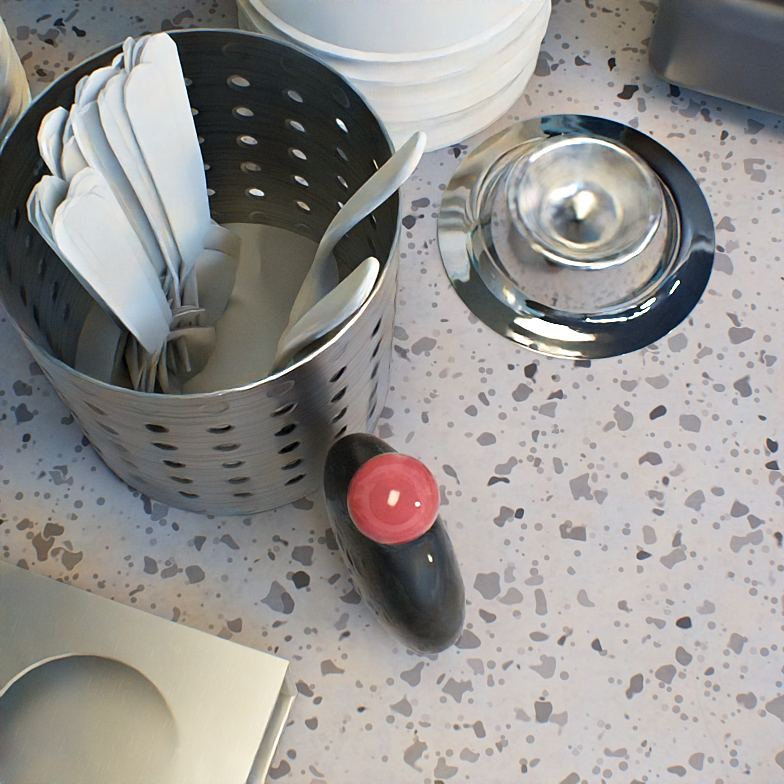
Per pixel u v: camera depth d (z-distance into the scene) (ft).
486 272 1.439
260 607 1.310
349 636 1.297
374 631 1.299
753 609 1.301
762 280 1.442
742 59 1.394
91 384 1.057
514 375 1.403
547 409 1.388
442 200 1.483
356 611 1.307
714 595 1.307
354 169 1.262
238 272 1.440
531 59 1.545
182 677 1.153
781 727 1.254
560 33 1.573
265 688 1.149
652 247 1.391
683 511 1.342
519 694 1.272
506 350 1.414
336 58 1.377
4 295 1.119
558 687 1.274
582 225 1.447
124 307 1.139
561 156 1.438
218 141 1.331
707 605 1.303
